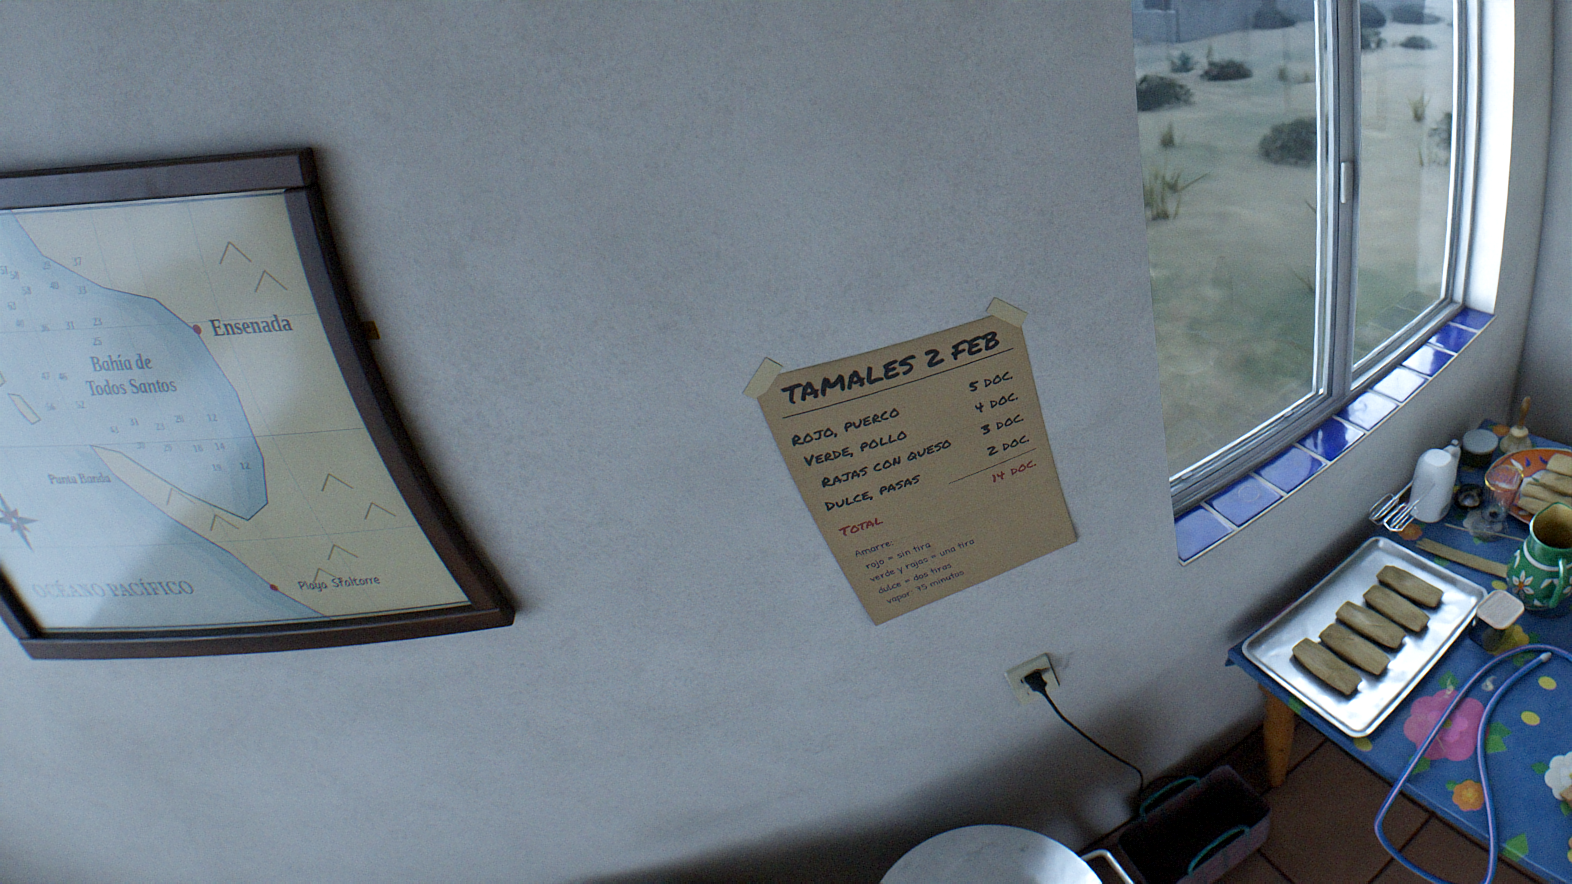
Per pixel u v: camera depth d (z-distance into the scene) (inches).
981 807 17.45
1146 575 26.58
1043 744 20.99
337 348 5.64
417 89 9.12
